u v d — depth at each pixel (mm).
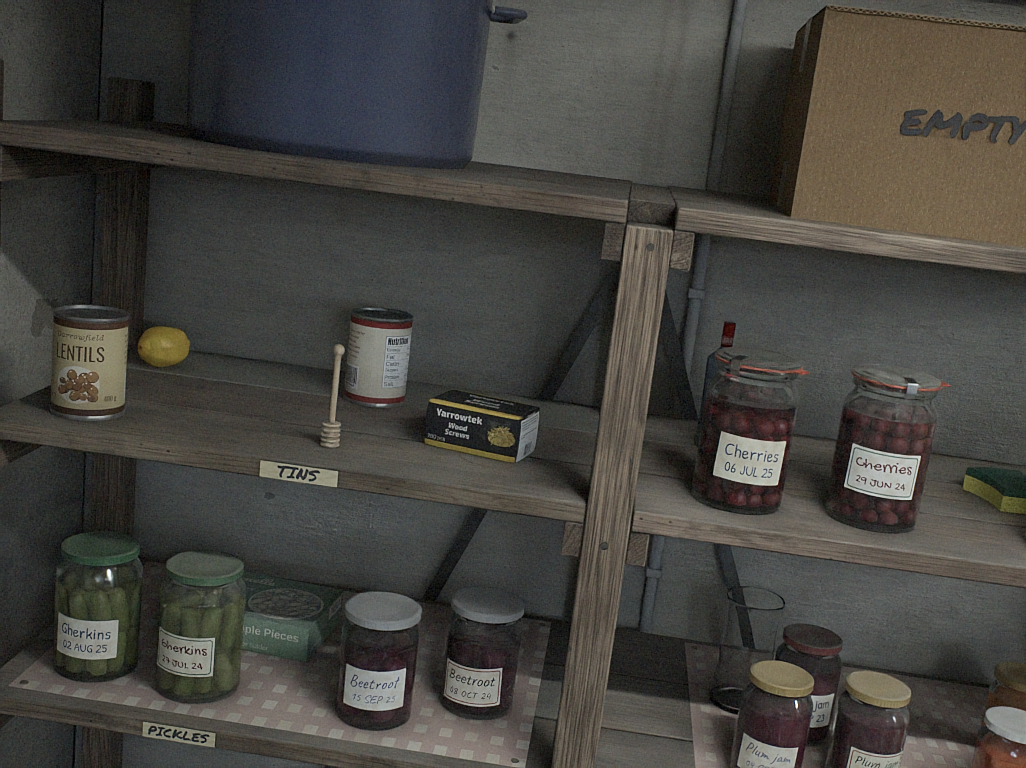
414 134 1227
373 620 1295
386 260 1618
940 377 1578
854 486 1214
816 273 1565
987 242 1153
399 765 1275
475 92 1298
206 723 1299
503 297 1614
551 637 1617
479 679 1360
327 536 1713
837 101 1148
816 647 1380
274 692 1381
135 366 1521
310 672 1438
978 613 1643
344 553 1717
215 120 1226
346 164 1156
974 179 1147
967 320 1559
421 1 1190
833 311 1574
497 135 1568
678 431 1525
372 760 1277
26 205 1458
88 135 1162
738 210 1182
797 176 1168
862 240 1112
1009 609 1637
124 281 1588
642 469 1337
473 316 1624
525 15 1294
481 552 1695
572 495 1215
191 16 1259
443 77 1234
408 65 1201
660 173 1558
